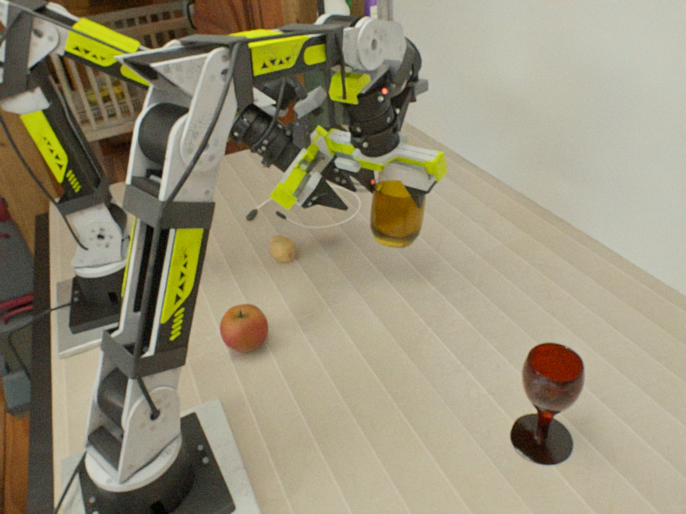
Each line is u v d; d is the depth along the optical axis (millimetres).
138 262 534
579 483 595
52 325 887
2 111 1918
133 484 531
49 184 2103
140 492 540
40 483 652
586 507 573
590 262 909
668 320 785
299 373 760
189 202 485
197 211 496
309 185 757
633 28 768
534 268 908
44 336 871
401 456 640
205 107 469
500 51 1036
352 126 693
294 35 507
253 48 487
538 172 1041
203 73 458
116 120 3167
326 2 2093
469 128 1204
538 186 1053
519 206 1070
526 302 841
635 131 816
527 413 675
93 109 3114
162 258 551
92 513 577
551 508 575
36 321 903
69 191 771
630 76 796
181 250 496
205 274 968
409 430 669
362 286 906
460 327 808
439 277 909
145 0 5171
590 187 932
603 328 783
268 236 1054
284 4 2183
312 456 650
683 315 791
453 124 1257
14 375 1950
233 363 785
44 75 722
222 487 595
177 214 479
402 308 853
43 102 704
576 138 928
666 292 834
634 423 651
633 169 840
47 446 695
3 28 1792
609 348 751
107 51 678
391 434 666
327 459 645
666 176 791
